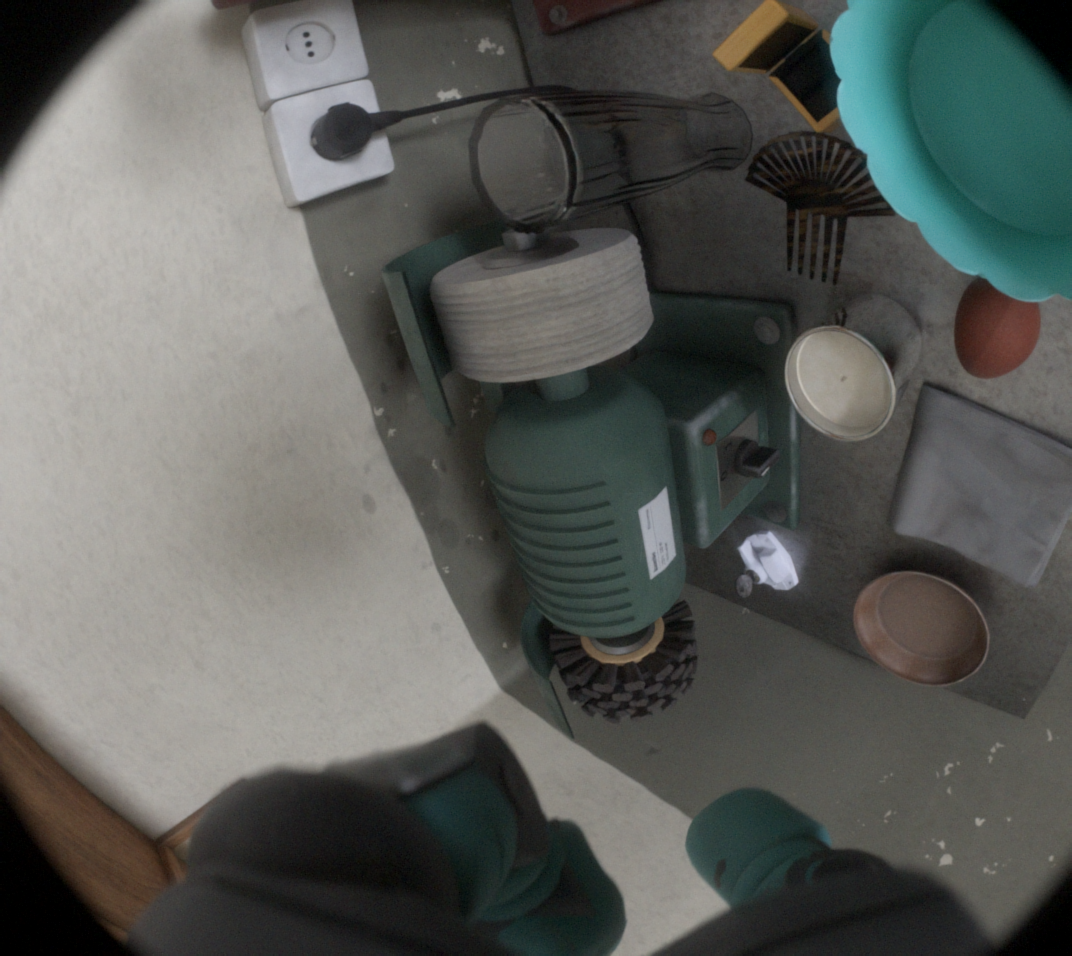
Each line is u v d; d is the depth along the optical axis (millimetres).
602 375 391
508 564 619
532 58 433
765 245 402
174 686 377
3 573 255
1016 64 178
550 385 365
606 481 351
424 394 339
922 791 404
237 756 430
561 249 313
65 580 297
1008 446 319
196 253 322
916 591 451
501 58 435
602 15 347
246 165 324
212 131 295
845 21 175
